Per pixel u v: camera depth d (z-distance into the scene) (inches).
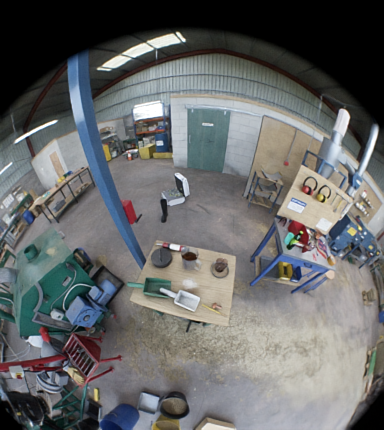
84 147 13.87
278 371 41.39
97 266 73.74
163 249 37.87
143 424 27.68
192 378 44.09
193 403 36.69
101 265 70.81
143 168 159.74
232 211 101.25
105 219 98.40
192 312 30.16
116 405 32.50
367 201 38.79
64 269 29.26
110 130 179.73
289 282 60.10
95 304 37.56
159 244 39.60
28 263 23.26
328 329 47.44
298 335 50.13
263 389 37.31
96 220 98.62
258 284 68.03
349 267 71.34
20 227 94.83
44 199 76.93
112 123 171.29
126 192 121.04
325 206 32.73
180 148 131.32
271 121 47.68
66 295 31.97
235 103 66.53
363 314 42.69
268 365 44.26
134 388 39.76
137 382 41.74
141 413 31.84
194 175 139.05
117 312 59.98
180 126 105.09
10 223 71.81
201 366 47.23
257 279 60.39
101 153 16.80
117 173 158.38
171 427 25.30
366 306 45.29
